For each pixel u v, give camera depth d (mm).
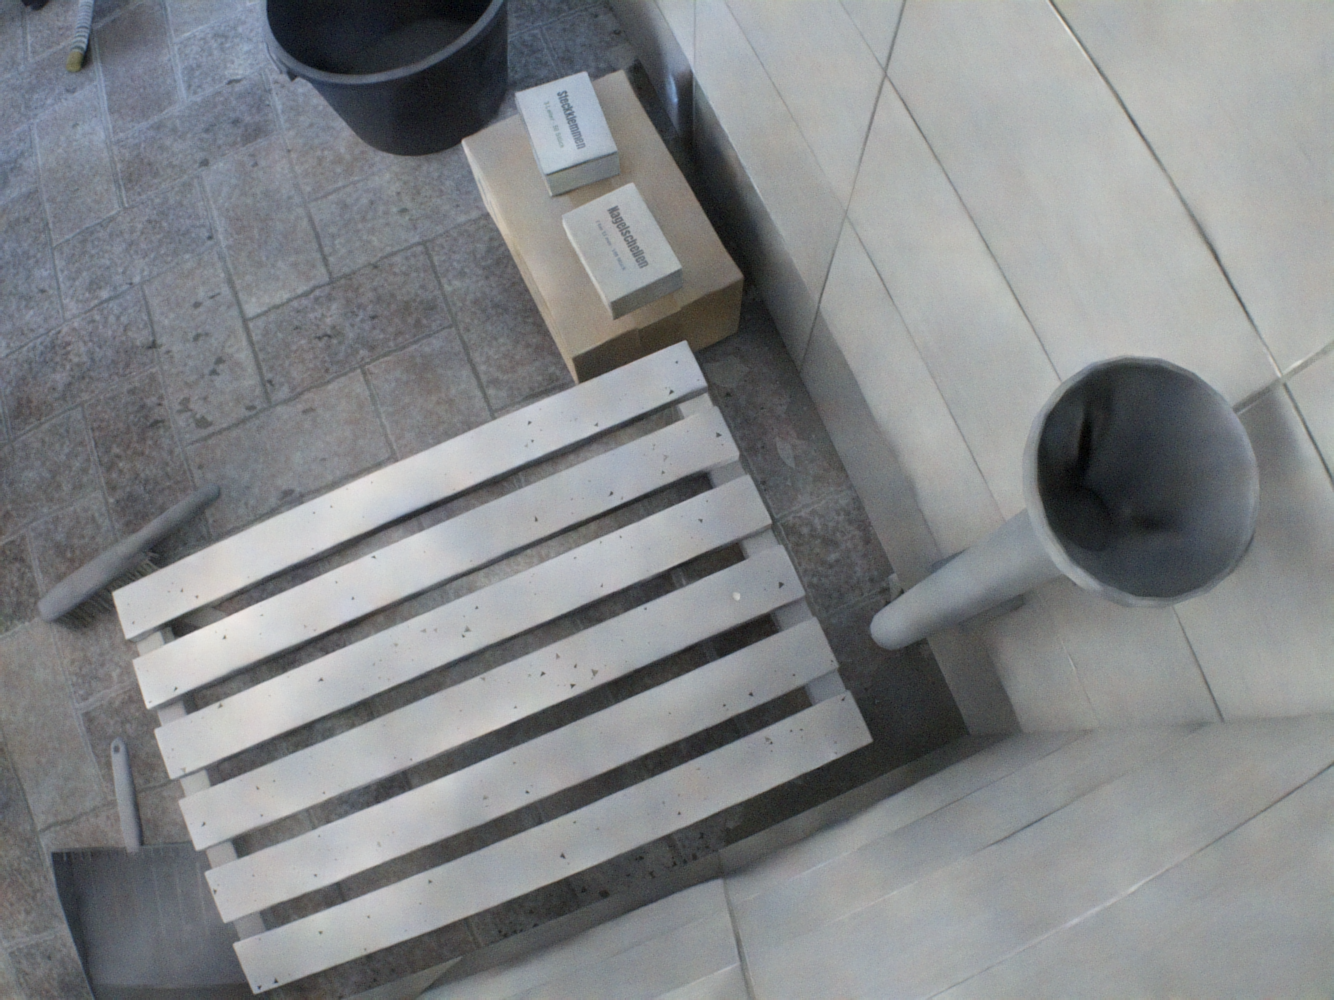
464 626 944
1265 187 375
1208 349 463
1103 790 563
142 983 1096
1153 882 367
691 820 904
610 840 900
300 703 927
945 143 636
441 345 1270
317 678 933
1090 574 432
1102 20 426
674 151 1327
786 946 548
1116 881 392
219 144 1334
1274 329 408
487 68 1212
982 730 1118
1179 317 475
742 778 912
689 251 1125
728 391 1259
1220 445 433
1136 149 449
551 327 1171
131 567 1155
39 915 1113
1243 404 455
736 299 1168
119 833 1140
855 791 1127
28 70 1372
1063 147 509
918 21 592
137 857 1131
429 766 1165
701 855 1146
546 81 1351
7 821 1138
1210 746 530
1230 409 421
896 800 918
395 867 1140
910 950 437
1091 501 507
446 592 1207
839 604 1206
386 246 1299
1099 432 463
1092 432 462
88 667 1182
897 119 688
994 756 900
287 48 1151
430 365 1265
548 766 915
